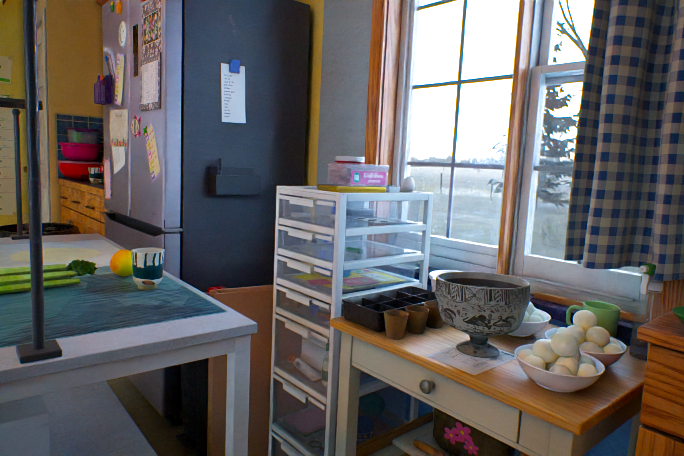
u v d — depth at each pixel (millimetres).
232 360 1051
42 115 3701
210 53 1905
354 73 2026
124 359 899
